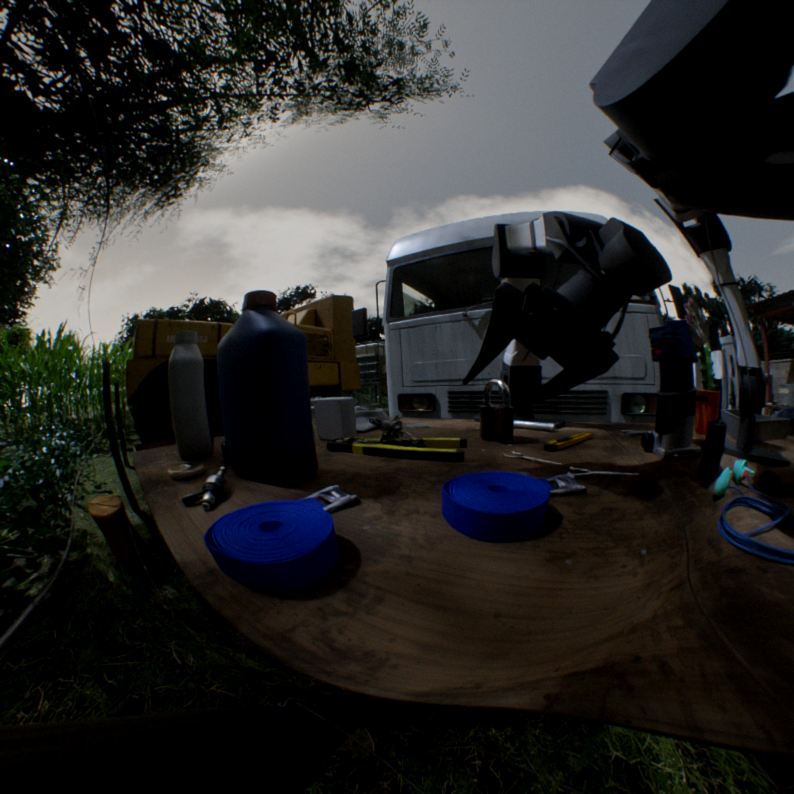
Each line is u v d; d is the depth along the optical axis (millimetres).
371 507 189
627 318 1122
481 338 1671
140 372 1543
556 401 1461
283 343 220
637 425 382
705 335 183
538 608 67
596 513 136
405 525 160
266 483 238
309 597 88
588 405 1361
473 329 1691
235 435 240
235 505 182
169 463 283
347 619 74
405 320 1962
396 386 2077
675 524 75
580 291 158
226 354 231
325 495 196
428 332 1869
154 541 885
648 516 106
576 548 105
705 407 203
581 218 143
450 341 1792
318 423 449
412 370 1979
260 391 220
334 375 3733
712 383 183
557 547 111
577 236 154
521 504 133
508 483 167
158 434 1742
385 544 137
